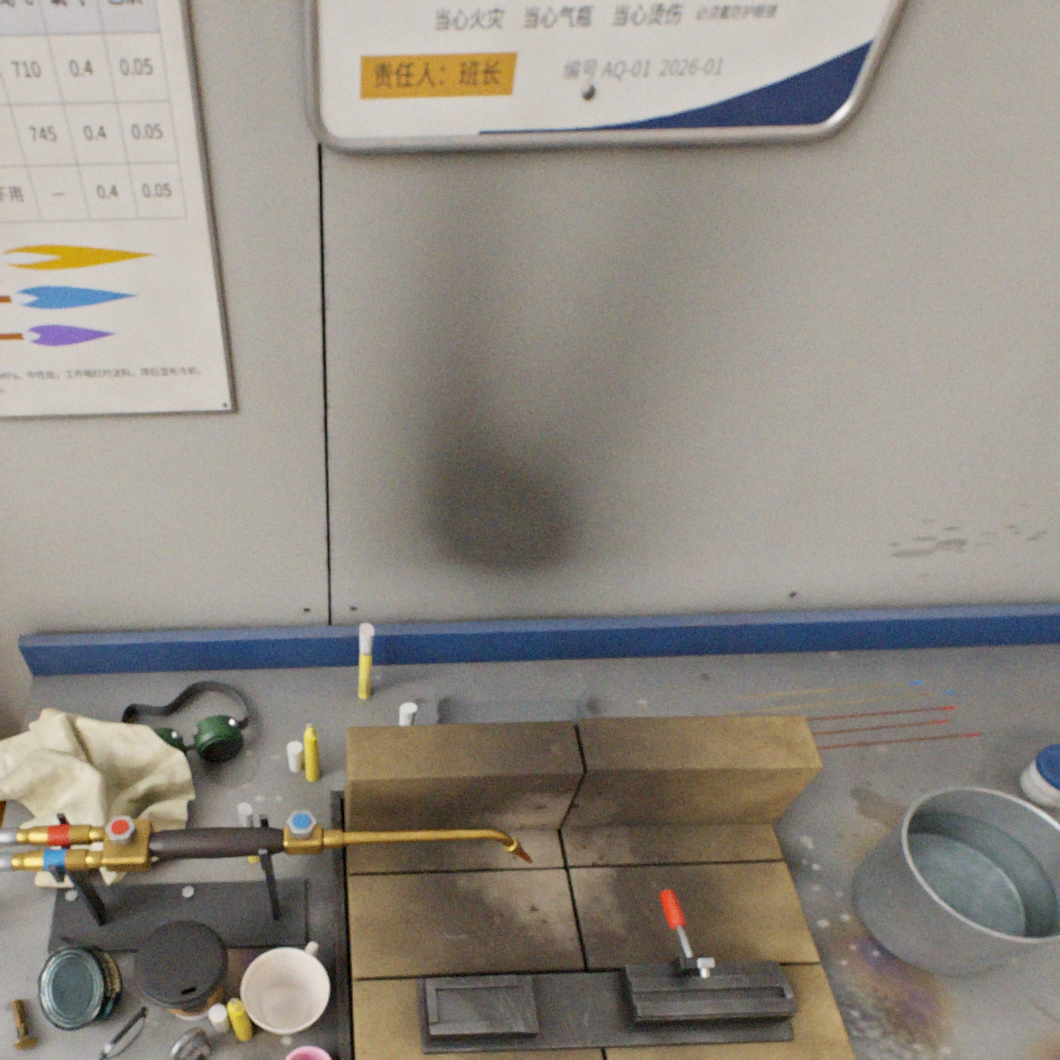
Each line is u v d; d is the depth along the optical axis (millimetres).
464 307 766
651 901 864
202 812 1006
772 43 605
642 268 742
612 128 646
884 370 830
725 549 1021
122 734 996
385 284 747
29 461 888
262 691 1104
